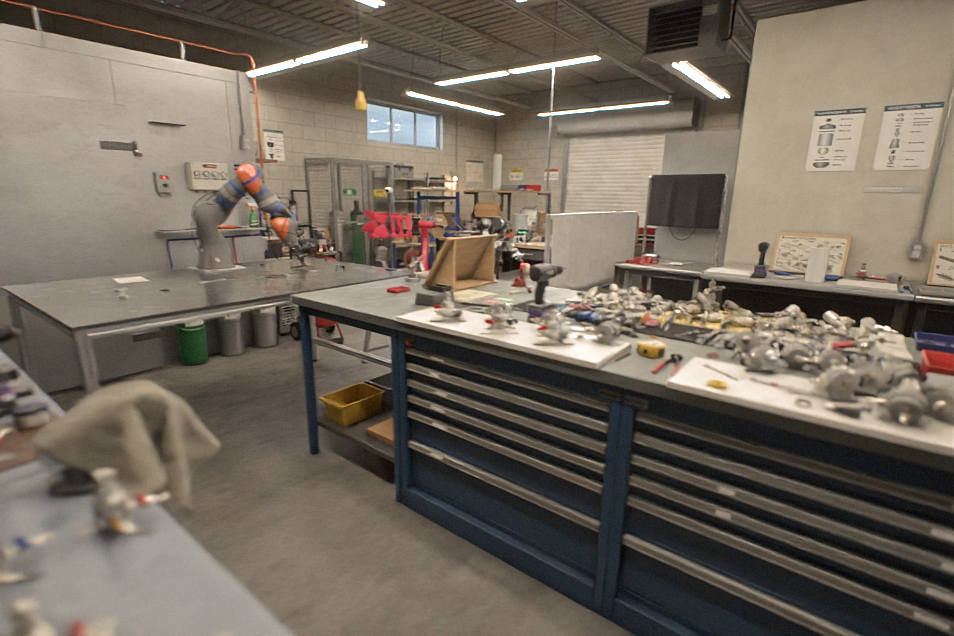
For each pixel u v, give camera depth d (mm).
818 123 3579
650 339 1849
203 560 845
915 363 1602
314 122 7587
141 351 3927
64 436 1004
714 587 1491
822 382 1258
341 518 2233
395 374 2186
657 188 4255
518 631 1668
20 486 1047
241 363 4230
